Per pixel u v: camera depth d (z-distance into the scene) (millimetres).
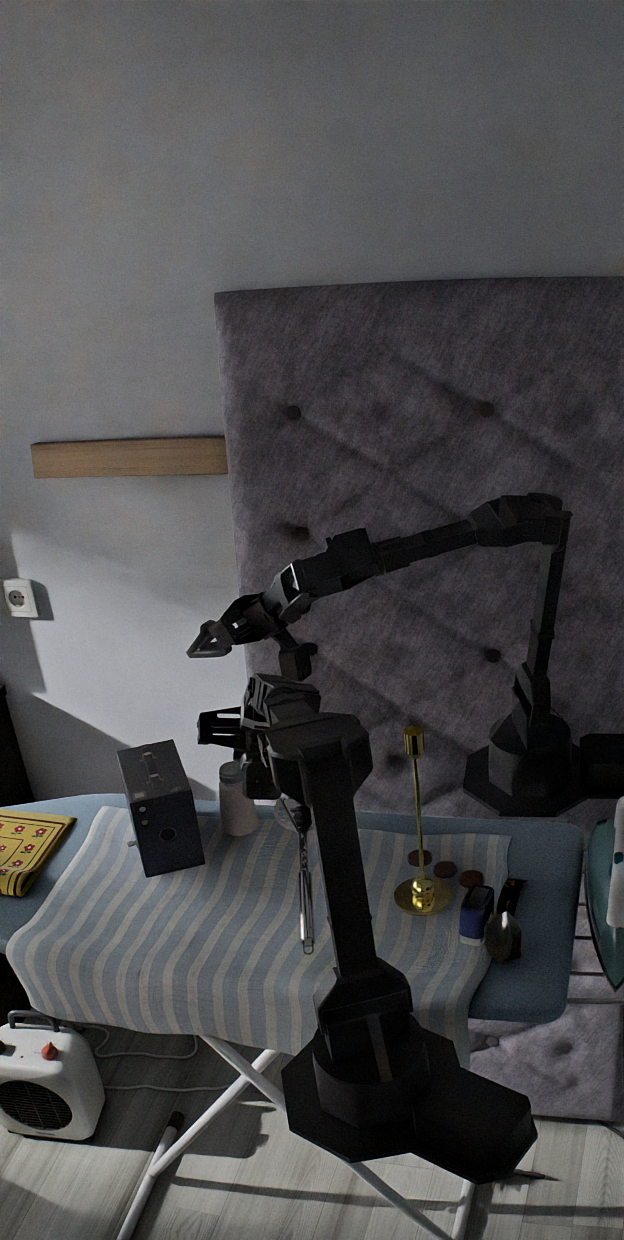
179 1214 2030
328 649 1919
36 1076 2109
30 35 1707
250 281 1822
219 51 1649
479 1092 1149
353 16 1571
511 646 1827
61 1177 2128
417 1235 1937
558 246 1660
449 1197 2007
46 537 2174
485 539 1518
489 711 1865
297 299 1744
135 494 2074
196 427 1976
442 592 1823
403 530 1816
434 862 1586
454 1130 1108
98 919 1550
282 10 1593
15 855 1693
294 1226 1985
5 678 2375
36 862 1673
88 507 2115
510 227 1667
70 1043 2165
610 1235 1873
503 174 1630
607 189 1597
